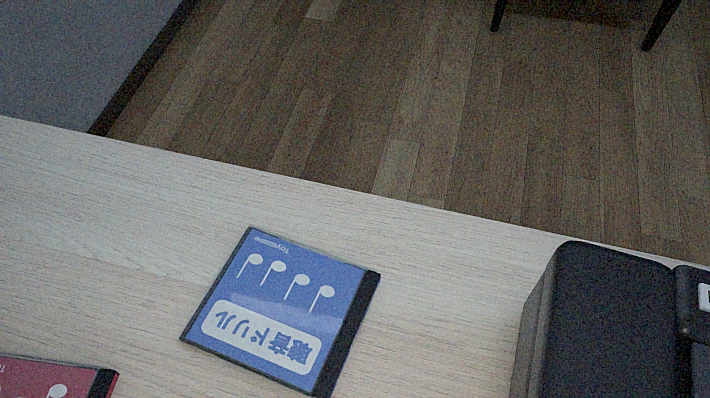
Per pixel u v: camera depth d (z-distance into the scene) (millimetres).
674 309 372
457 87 1724
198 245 538
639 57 1810
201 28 1883
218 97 1691
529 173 1526
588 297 373
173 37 1853
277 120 1637
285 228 550
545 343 366
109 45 1543
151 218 556
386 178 1513
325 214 560
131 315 495
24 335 484
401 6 1964
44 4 1283
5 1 1177
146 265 525
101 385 449
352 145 1582
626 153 1571
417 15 1934
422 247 538
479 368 469
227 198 571
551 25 1905
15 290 509
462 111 1664
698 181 1514
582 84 1735
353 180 1508
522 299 507
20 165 594
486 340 484
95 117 1548
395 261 529
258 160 1547
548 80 1745
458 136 1605
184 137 1595
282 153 1562
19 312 497
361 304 492
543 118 1649
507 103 1685
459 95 1704
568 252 397
